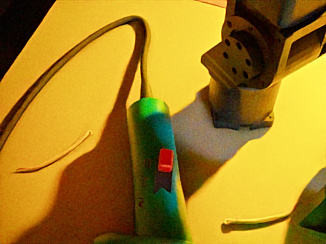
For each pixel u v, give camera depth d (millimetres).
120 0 587
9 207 442
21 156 469
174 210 394
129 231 439
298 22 381
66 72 525
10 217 437
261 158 490
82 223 440
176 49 555
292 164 489
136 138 445
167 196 401
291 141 503
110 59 539
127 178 466
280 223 455
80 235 434
